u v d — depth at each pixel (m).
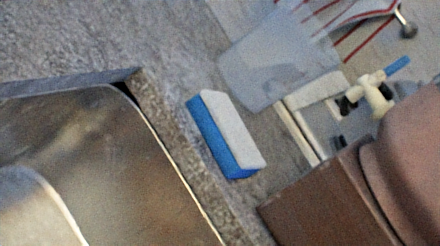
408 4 2.164
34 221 0.977
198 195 0.996
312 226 1.018
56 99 0.892
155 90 1.000
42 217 0.994
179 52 1.129
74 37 0.896
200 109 1.034
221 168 1.020
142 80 1.003
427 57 2.163
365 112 1.501
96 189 1.027
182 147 0.996
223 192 0.991
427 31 2.156
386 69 1.078
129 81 1.009
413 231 1.012
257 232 1.007
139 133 1.009
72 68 0.853
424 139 0.988
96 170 1.026
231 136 1.022
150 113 1.004
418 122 1.004
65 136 1.009
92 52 0.911
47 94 0.856
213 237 0.994
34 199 1.001
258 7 2.286
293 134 1.454
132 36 1.027
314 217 1.016
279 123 1.317
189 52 1.161
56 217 1.018
